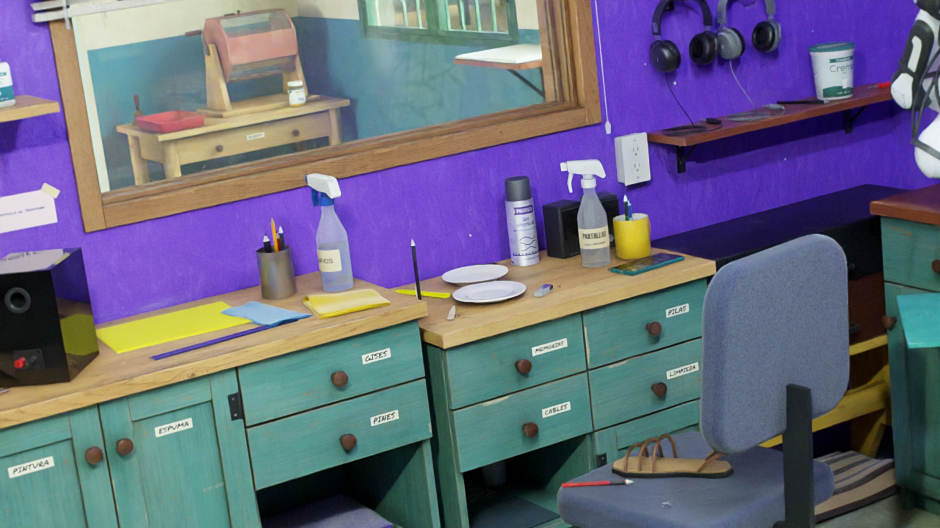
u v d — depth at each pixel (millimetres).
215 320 3444
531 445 3639
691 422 3856
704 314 3034
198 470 3250
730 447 3092
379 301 3438
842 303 3231
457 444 3544
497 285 3744
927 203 4016
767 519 3257
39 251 3254
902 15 4513
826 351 3227
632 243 3874
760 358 3096
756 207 4432
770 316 3092
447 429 3562
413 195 3907
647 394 3779
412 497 3609
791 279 3112
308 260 3795
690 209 4322
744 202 4409
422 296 3784
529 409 3623
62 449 3106
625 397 3749
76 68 3452
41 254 3225
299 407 3331
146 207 3572
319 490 3866
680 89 4250
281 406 3311
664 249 4100
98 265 3550
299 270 3788
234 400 3257
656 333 3730
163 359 3223
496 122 4014
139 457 3185
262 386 3284
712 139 4122
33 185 3455
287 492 3825
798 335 3159
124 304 3591
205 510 3270
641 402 3774
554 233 3969
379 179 3856
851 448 4664
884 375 4484
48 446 3092
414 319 3434
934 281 4000
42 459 3089
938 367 4062
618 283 3702
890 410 4494
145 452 3190
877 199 4360
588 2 4058
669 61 4108
